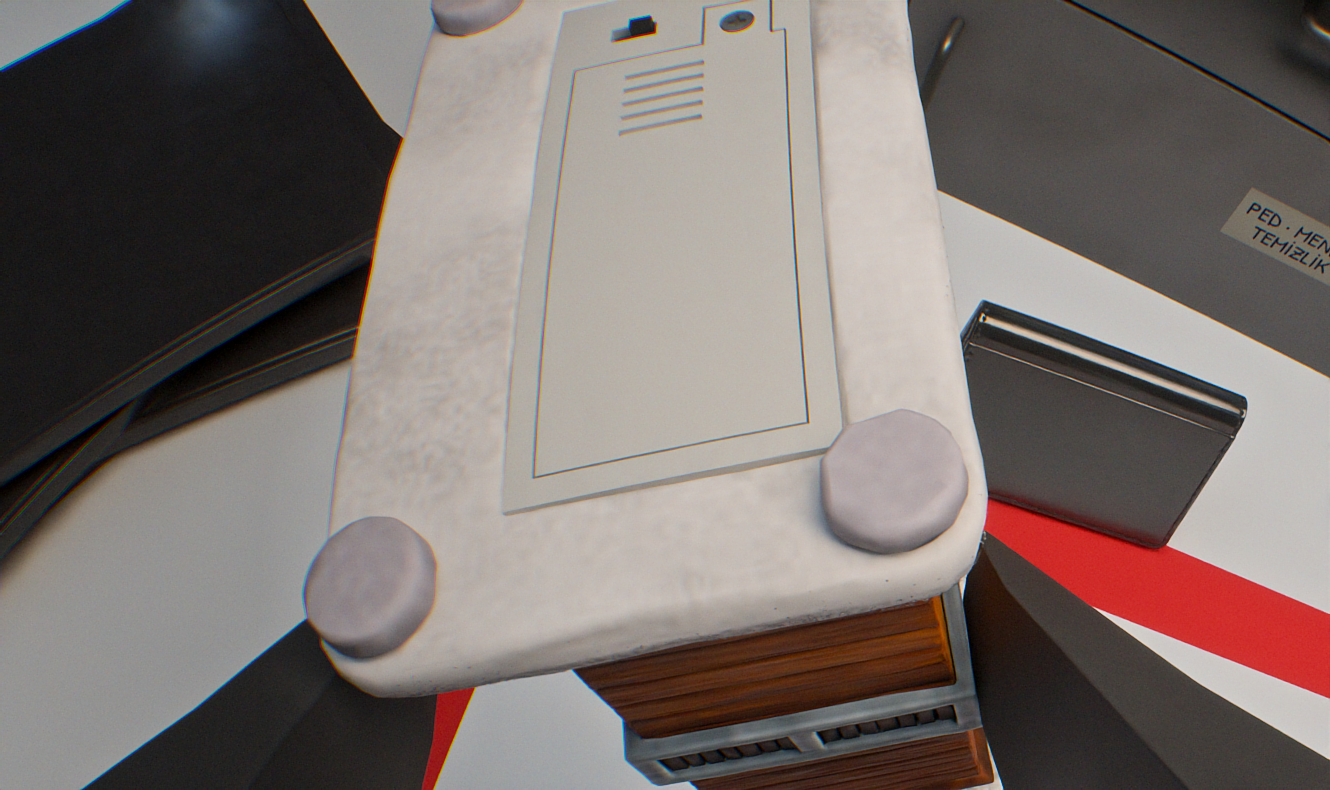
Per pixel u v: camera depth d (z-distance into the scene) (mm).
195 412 300
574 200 92
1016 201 862
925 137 100
